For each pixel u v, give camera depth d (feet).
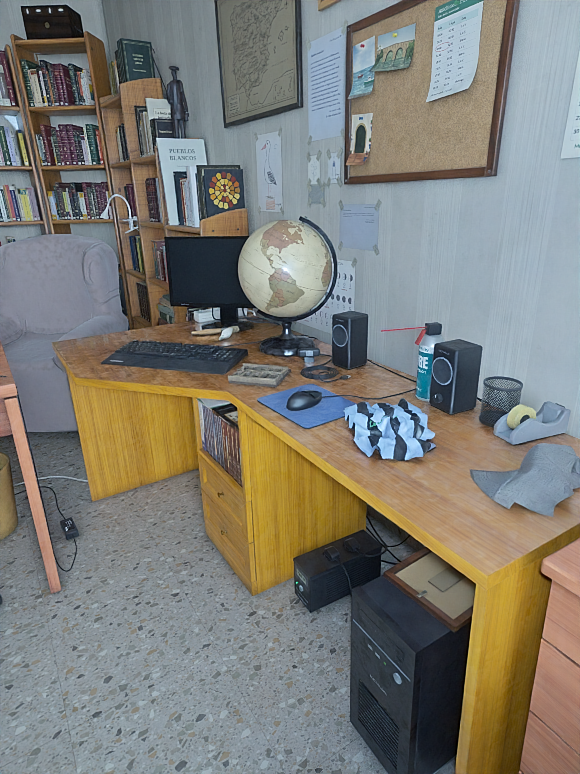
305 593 5.178
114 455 7.182
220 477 5.503
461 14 4.127
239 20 6.883
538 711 2.637
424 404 4.216
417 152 4.773
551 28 3.619
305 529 5.553
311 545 5.679
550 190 3.834
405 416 3.689
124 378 5.051
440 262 4.850
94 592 5.578
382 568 5.770
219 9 7.259
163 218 8.743
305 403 4.133
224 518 5.678
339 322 4.982
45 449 8.773
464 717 2.831
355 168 5.539
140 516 6.847
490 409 3.980
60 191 11.286
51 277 9.885
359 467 3.293
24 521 6.846
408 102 4.747
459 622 3.299
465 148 4.331
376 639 3.505
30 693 4.503
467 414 4.007
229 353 5.433
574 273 3.808
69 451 8.672
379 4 4.860
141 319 11.775
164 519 6.764
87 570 5.906
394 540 6.217
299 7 5.796
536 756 2.719
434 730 3.568
